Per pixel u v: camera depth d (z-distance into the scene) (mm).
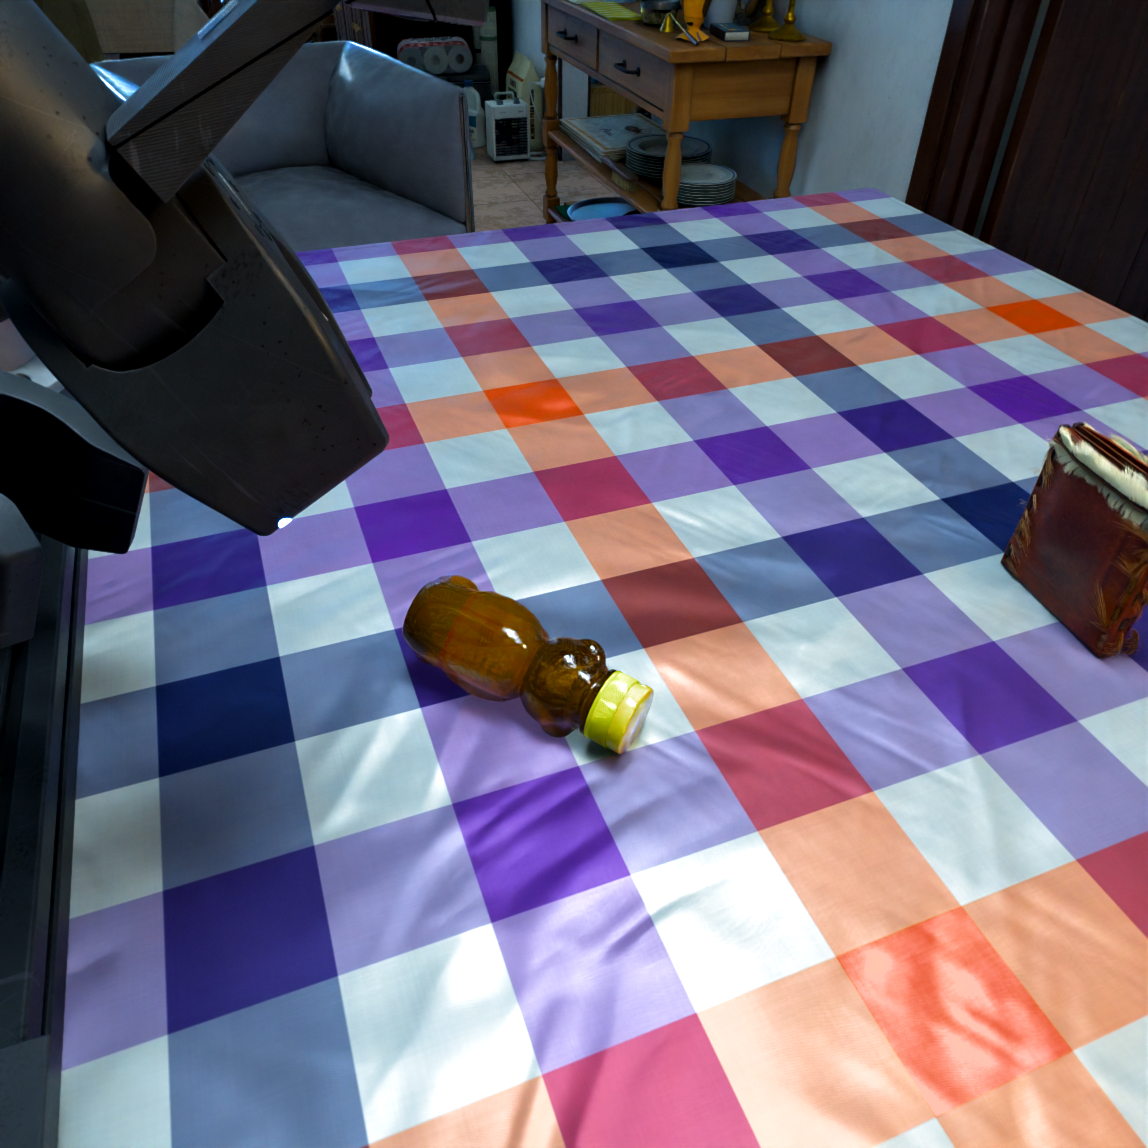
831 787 486
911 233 1167
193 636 567
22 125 253
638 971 406
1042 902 435
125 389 301
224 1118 357
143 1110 358
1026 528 606
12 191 260
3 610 389
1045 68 1769
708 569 628
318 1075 369
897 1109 363
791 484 712
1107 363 886
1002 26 1736
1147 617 597
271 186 2158
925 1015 393
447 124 2059
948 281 1043
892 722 522
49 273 278
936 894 438
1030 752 507
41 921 383
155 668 545
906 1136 356
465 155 2104
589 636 573
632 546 646
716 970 407
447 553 636
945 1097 367
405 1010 390
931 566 635
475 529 659
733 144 2677
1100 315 976
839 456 745
